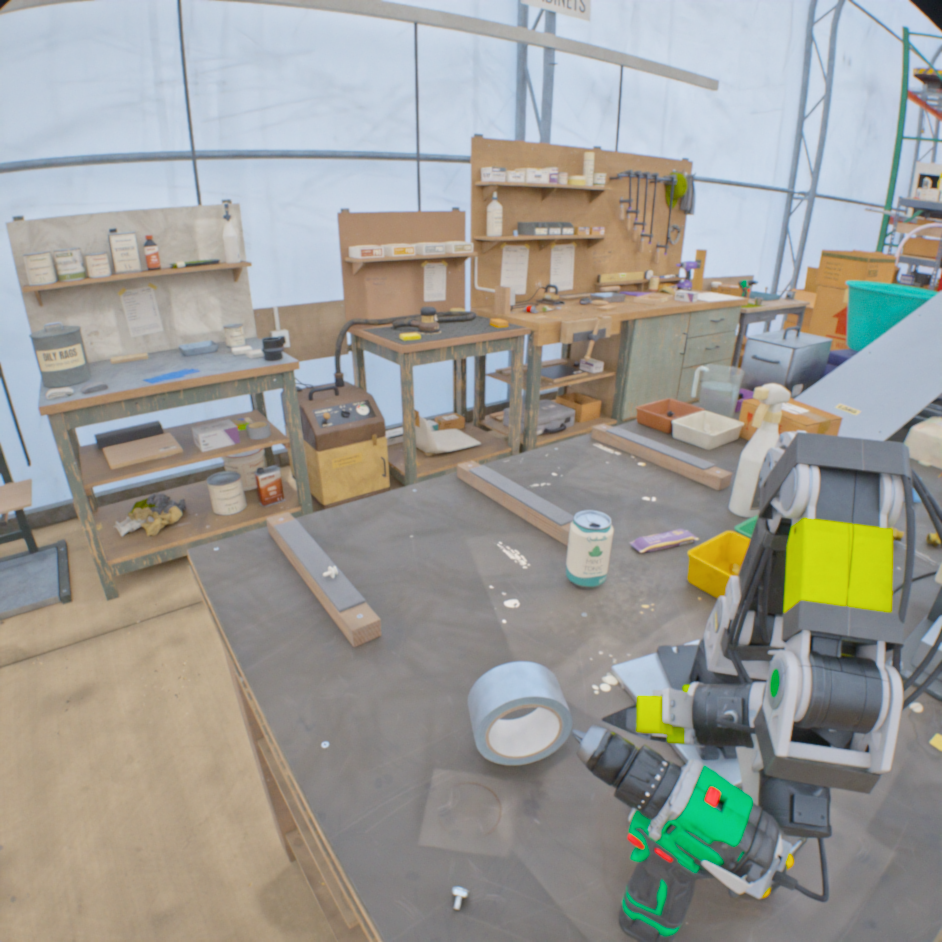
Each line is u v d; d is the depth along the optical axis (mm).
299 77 2810
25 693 1847
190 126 2380
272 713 682
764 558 514
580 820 558
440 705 696
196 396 2252
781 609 560
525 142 3291
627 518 1112
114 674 1955
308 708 690
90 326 2416
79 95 2303
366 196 3272
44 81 2193
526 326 3149
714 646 622
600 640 800
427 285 3301
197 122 2638
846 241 6742
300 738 650
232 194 2868
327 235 3236
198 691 1900
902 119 5677
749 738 450
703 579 891
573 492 1213
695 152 4650
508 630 819
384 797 583
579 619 841
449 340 2799
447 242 3184
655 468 1323
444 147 3416
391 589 907
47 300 2277
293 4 2374
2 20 1941
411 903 484
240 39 2582
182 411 3155
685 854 371
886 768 351
